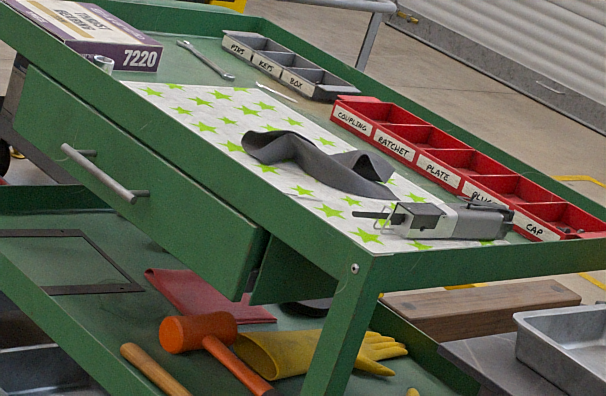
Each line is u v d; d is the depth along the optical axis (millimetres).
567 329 1477
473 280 1626
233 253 1624
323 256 1516
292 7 7449
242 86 2153
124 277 2160
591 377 1338
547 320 1444
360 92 2248
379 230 1696
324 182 1795
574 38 6972
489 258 1628
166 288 2154
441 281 1579
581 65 6944
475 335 2686
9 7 1965
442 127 2166
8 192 2244
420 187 1934
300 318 2225
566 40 7013
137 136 1754
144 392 1748
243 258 1611
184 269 2266
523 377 1377
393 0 7828
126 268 2196
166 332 1961
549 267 1737
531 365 1398
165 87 2004
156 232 1727
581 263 1791
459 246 1733
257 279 1631
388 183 1898
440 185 1968
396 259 1496
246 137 1859
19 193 2261
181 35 2345
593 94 6895
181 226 1692
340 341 1493
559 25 7037
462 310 2626
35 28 1917
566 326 1474
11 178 3791
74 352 1857
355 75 2299
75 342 1855
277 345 2002
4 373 2348
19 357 2358
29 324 3008
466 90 6821
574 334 1490
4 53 4910
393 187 1887
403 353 2196
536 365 1392
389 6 3315
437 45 7610
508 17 7267
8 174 3812
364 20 7758
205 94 2035
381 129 2049
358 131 2082
